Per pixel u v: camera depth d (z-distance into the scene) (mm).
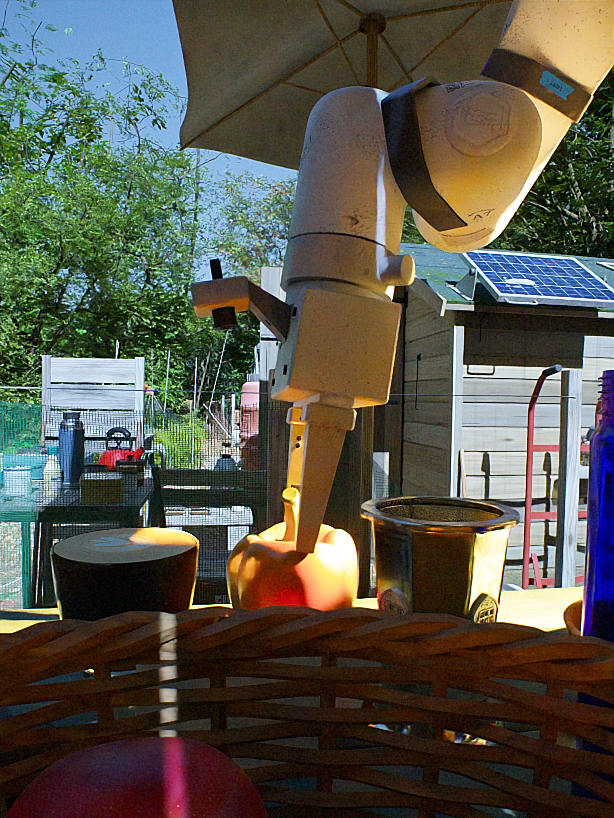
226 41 1555
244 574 340
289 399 405
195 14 1401
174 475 1483
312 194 347
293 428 404
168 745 116
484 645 169
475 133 309
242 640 177
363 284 339
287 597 325
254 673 176
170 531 354
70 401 2500
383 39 1835
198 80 1674
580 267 2834
